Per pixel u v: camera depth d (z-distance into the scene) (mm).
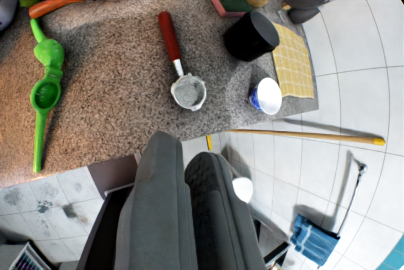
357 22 178
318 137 454
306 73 394
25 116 144
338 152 415
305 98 409
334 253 399
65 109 181
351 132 347
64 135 186
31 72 134
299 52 369
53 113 171
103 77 199
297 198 668
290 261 721
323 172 497
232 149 1281
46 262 749
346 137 347
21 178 149
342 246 364
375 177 259
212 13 246
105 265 276
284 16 331
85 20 158
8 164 131
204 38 252
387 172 212
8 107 120
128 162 832
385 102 195
